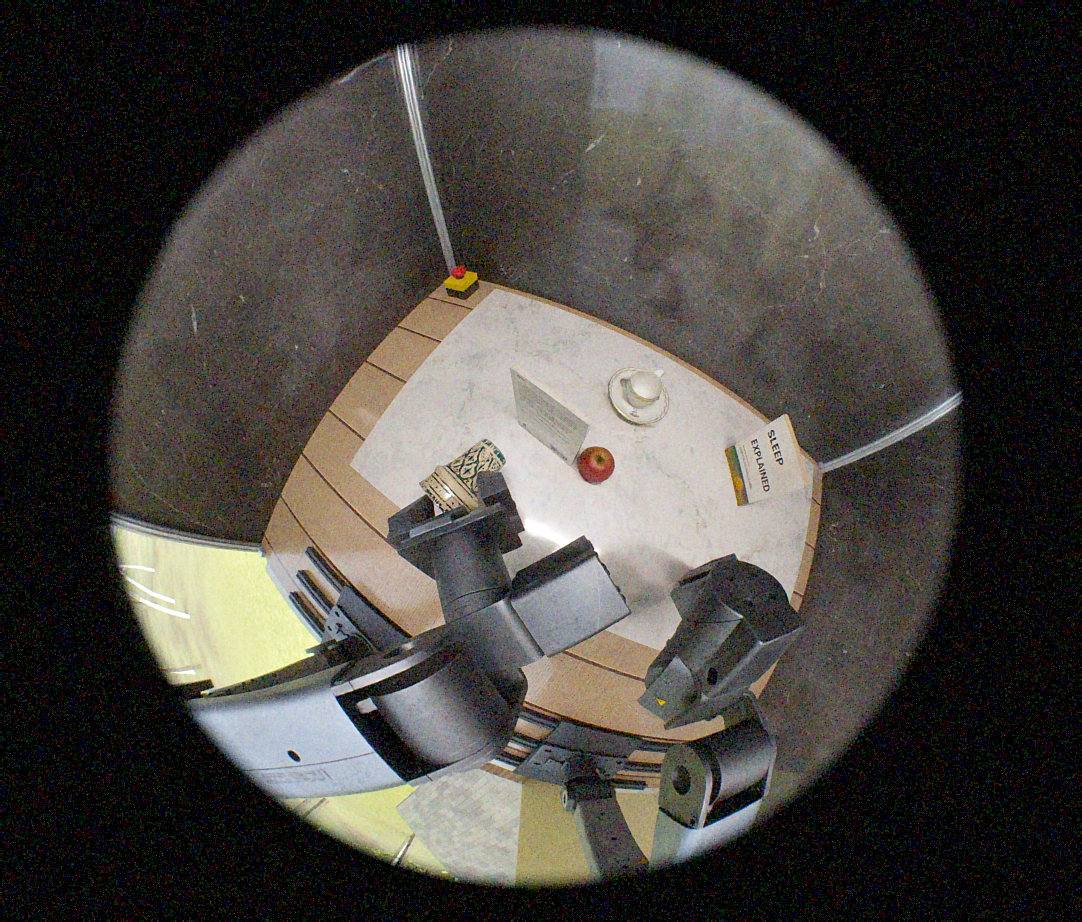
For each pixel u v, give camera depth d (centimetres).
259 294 20.9
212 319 14.1
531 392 33.4
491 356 54.0
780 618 7.5
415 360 54.4
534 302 59.9
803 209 10.4
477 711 6.8
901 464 15.4
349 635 31.5
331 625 32.3
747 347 39.6
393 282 48.8
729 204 18.8
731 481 44.8
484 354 54.2
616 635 36.5
